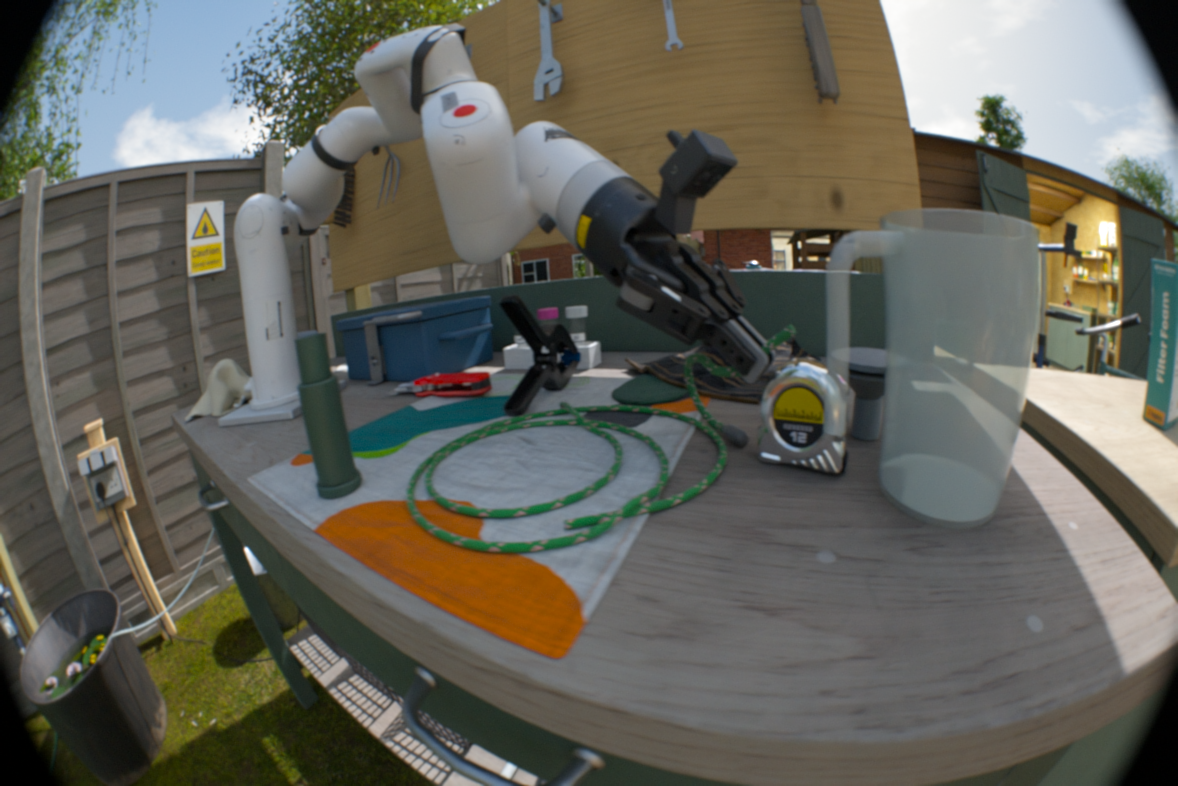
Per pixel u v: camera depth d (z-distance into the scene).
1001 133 10.937
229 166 1.196
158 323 0.997
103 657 0.327
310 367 0.242
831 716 0.091
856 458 0.253
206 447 0.378
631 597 0.166
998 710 0.058
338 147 0.487
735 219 0.584
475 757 0.626
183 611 1.005
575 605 0.162
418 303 0.900
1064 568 0.086
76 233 0.513
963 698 0.071
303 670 0.968
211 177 1.130
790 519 0.202
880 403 0.268
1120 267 1.111
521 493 0.262
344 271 1.027
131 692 0.392
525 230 0.370
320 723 0.792
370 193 0.914
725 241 11.939
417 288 2.759
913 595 0.125
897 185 0.452
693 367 0.460
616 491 0.256
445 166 0.282
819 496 0.218
